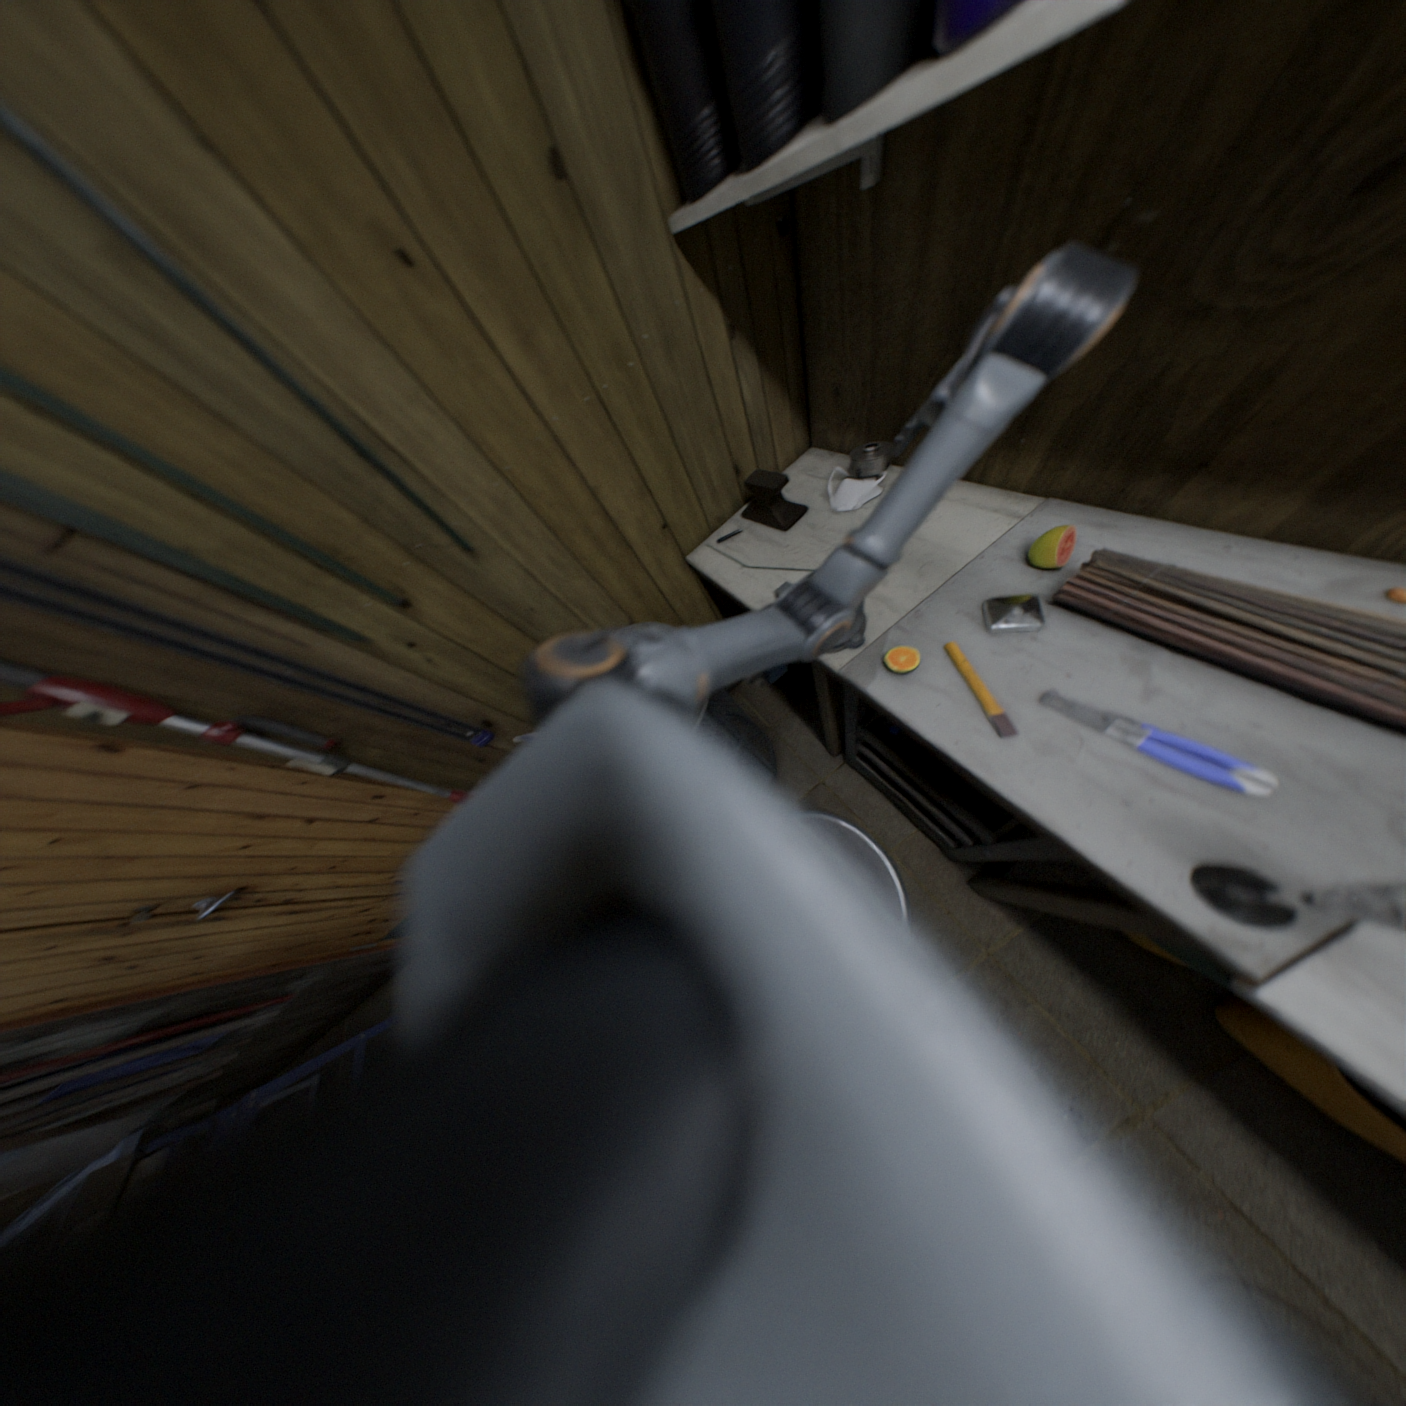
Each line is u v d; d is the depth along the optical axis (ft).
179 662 2.264
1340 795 1.335
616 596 3.650
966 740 1.891
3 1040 3.382
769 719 5.696
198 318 1.585
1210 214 1.359
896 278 2.186
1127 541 2.001
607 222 1.998
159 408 1.671
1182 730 1.570
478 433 2.280
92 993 3.611
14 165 1.287
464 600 2.894
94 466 1.688
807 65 1.379
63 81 1.251
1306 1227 2.447
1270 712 1.492
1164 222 1.430
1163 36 1.247
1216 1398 0.170
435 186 1.666
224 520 1.977
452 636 3.035
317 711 2.871
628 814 0.433
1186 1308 0.182
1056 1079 3.036
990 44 0.955
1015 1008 3.289
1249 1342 0.183
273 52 1.359
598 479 2.827
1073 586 1.834
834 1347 0.212
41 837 2.568
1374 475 1.457
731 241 2.325
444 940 0.468
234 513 1.864
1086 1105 2.928
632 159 1.909
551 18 1.575
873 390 2.764
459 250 1.805
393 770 3.620
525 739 3.838
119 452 1.694
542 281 2.008
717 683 1.199
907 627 2.321
